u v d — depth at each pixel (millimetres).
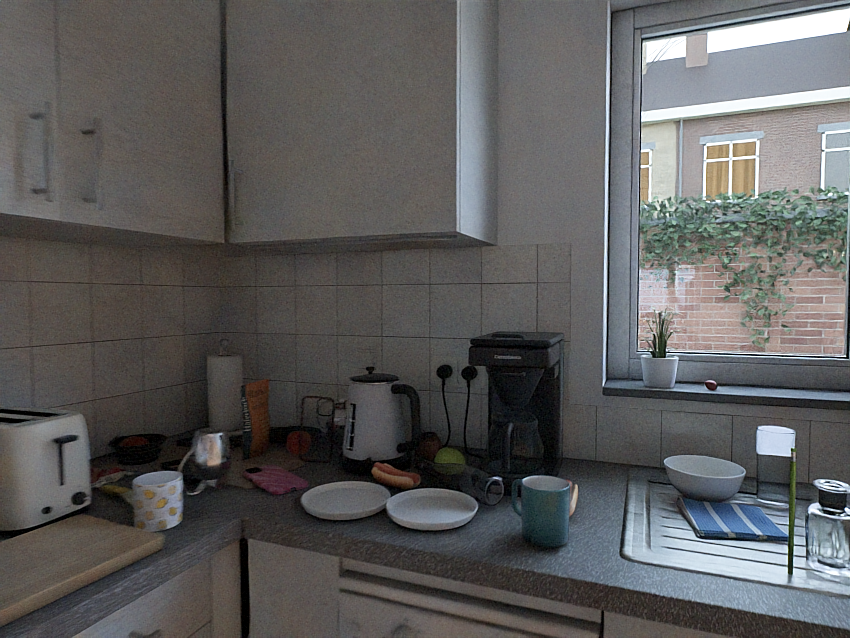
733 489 1053
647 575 803
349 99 1228
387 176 1200
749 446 1243
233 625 1063
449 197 1148
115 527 924
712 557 868
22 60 925
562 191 1382
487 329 1465
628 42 1429
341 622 972
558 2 1367
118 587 784
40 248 1273
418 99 1165
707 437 1275
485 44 1316
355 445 1280
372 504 1065
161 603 904
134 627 856
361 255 1601
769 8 1312
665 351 1328
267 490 1152
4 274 1203
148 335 1552
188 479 1199
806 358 1313
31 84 939
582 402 1385
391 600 946
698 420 1280
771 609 715
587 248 1365
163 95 1194
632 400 1339
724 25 1365
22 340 1239
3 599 702
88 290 1384
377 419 1275
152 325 1564
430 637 907
